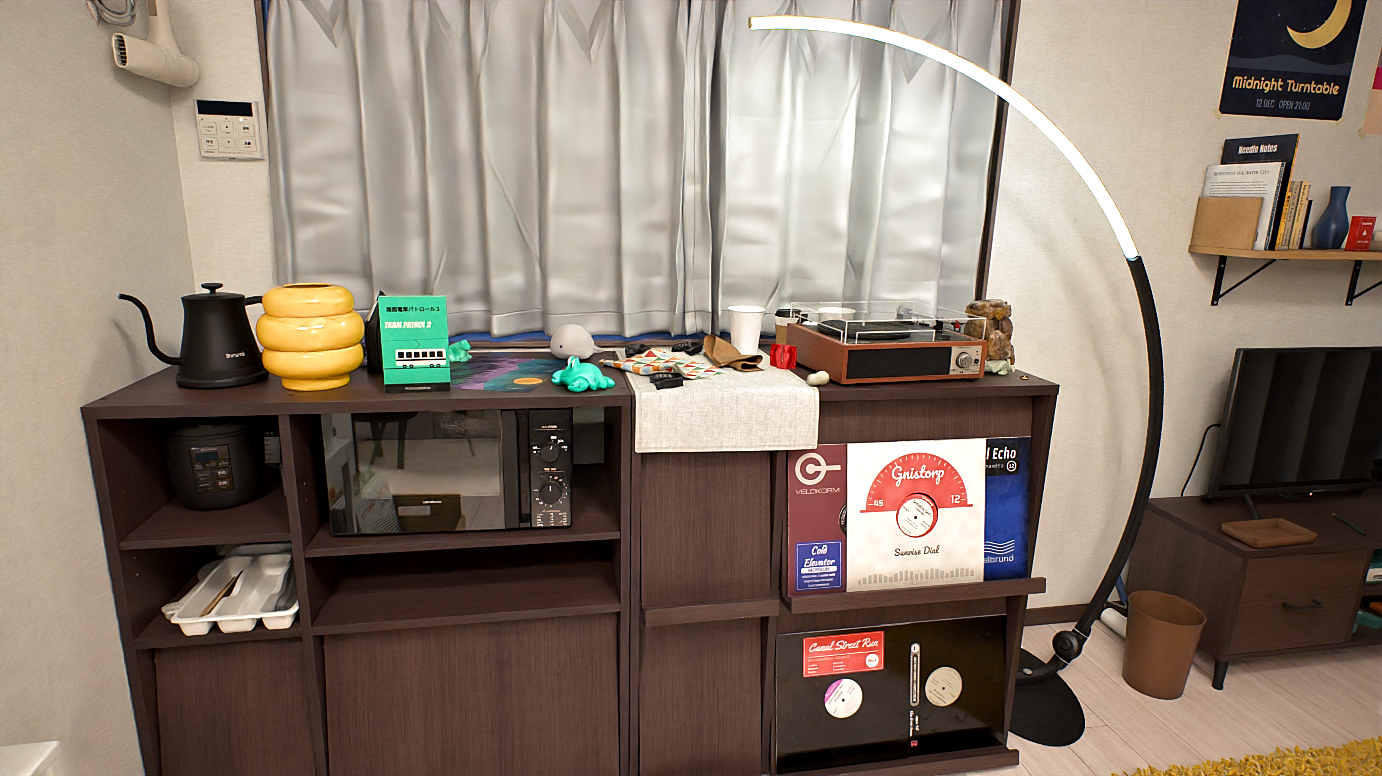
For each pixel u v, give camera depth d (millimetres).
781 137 1811
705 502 1517
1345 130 2131
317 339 1324
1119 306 2125
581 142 1756
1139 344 2168
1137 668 2011
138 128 1438
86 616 1245
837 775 1629
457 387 1422
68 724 1193
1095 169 2010
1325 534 2027
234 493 1430
